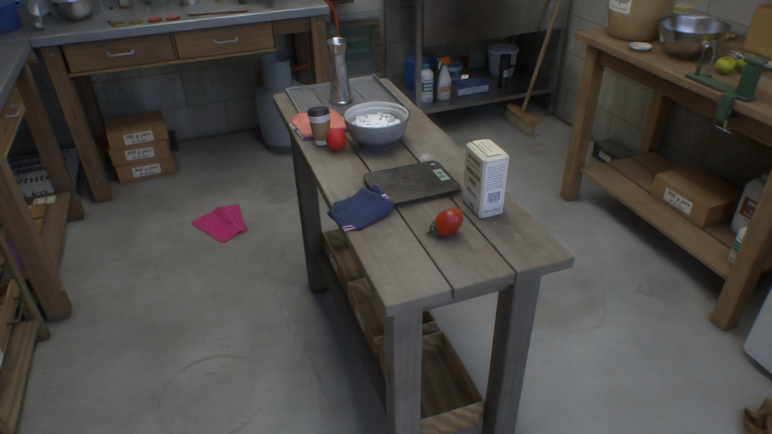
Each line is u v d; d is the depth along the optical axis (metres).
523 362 1.483
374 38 3.779
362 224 1.344
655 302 2.365
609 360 2.114
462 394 1.746
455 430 1.642
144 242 2.799
